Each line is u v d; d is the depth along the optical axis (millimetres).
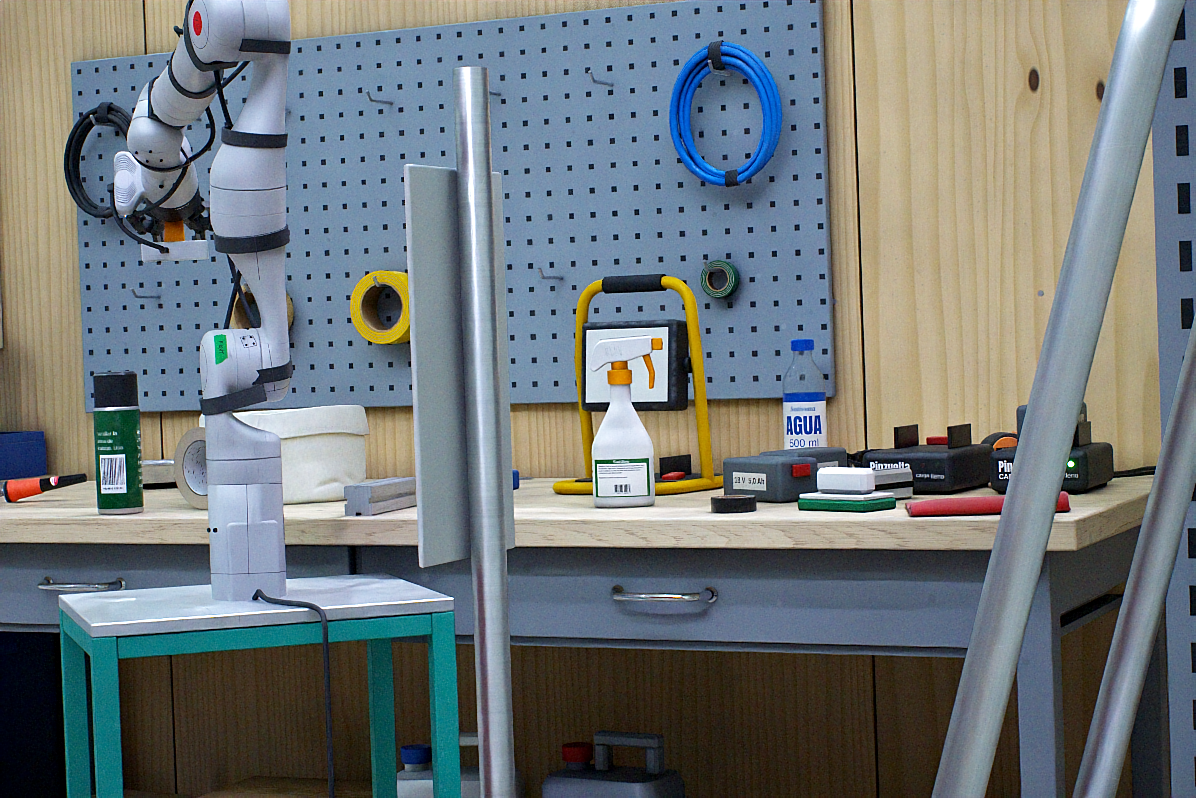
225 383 2895
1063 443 1066
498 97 3843
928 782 3601
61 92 4243
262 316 2926
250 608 2816
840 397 3636
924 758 3602
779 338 3651
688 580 3010
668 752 3784
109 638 2721
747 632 2979
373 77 3941
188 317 4119
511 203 3840
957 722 1089
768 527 2901
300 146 4007
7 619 3480
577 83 3781
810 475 3146
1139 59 1040
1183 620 1584
